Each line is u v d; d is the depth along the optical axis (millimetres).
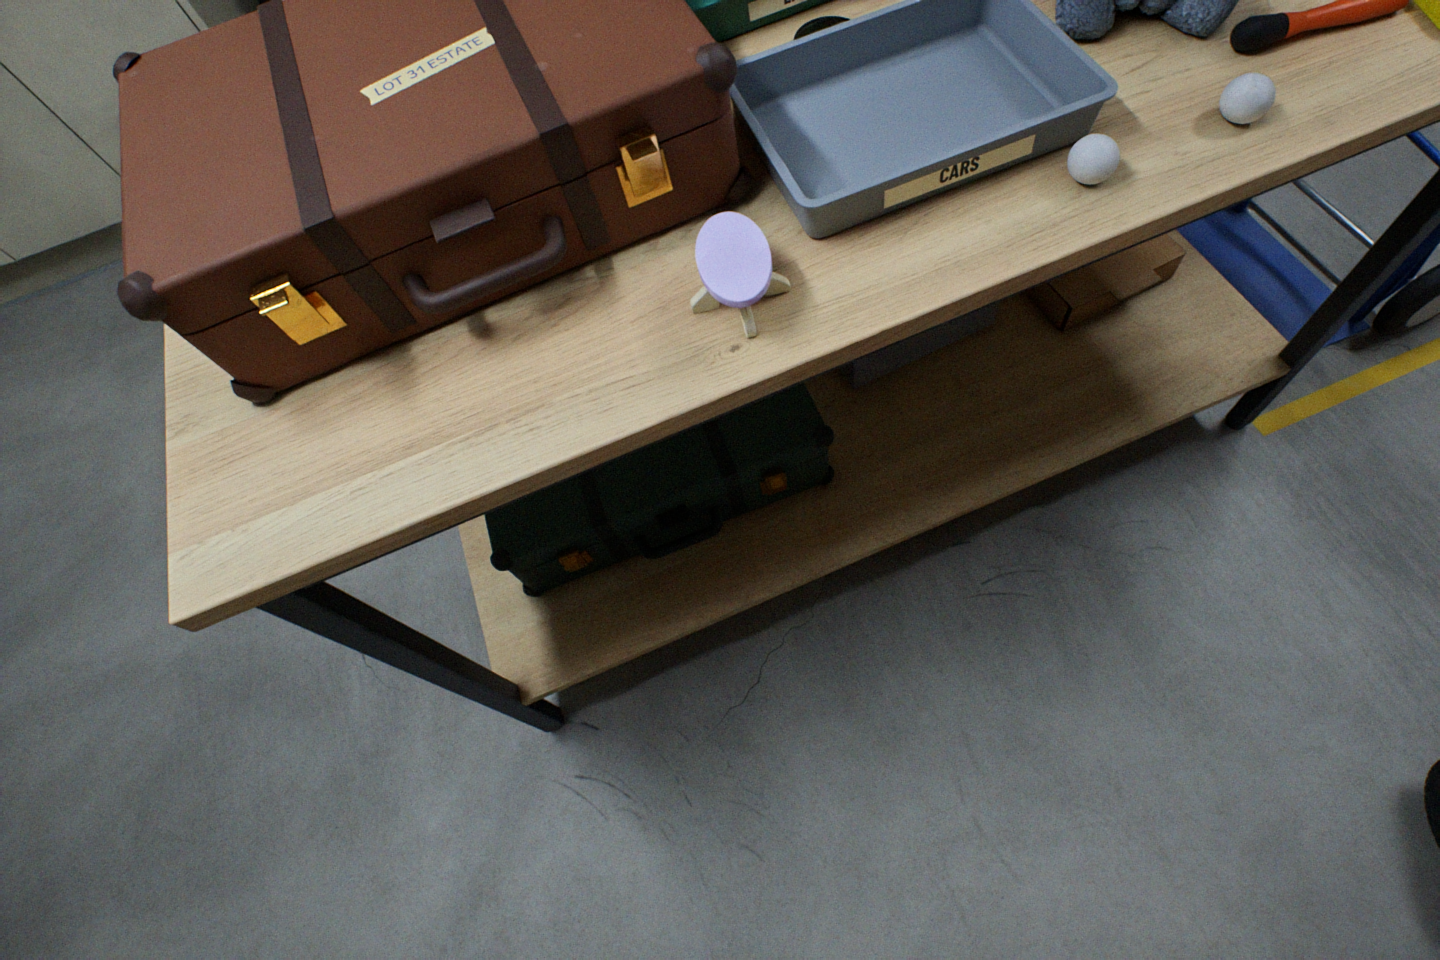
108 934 1300
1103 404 1295
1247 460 1447
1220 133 703
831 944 1167
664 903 1220
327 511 628
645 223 706
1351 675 1253
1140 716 1262
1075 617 1350
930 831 1221
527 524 1142
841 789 1266
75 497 1750
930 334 1331
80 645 1568
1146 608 1342
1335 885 1125
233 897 1303
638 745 1338
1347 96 706
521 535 1134
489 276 631
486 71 636
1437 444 1417
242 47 701
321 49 683
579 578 1263
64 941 1303
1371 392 1481
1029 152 698
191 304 582
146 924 1300
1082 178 676
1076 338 1364
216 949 1268
